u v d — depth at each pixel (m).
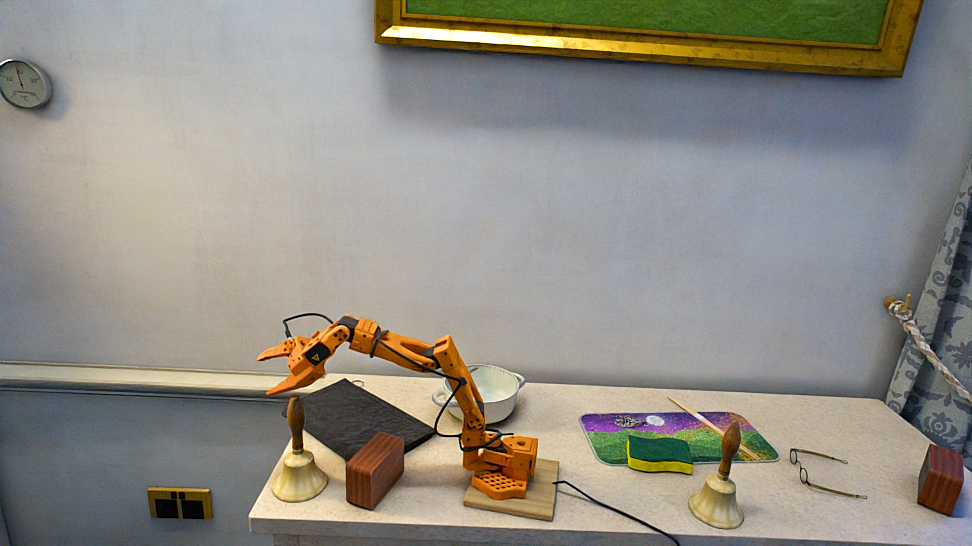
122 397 1.304
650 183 1.163
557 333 1.266
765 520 0.884
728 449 0.854
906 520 0.906
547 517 0.852
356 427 1.031
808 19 1.046
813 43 1.053
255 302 1.235
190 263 1.206
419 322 1.254
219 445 1.347
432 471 0.950
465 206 1.174
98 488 1.381
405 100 1.107
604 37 1.047
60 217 1.171
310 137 1.127
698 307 1.251
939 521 0.909
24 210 1.166
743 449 1.053
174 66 1.083
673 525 0.862
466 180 1.157
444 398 1.173
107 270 1.208
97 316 1.241
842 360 1.296
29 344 1.260
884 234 1.203
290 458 0.871
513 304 1.243
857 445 1.098
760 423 1.152
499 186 1.162
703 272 1.225
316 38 1.070
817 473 1.006
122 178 1.148
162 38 1.067
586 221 1.187
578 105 1.114
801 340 1.279
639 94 1.108
